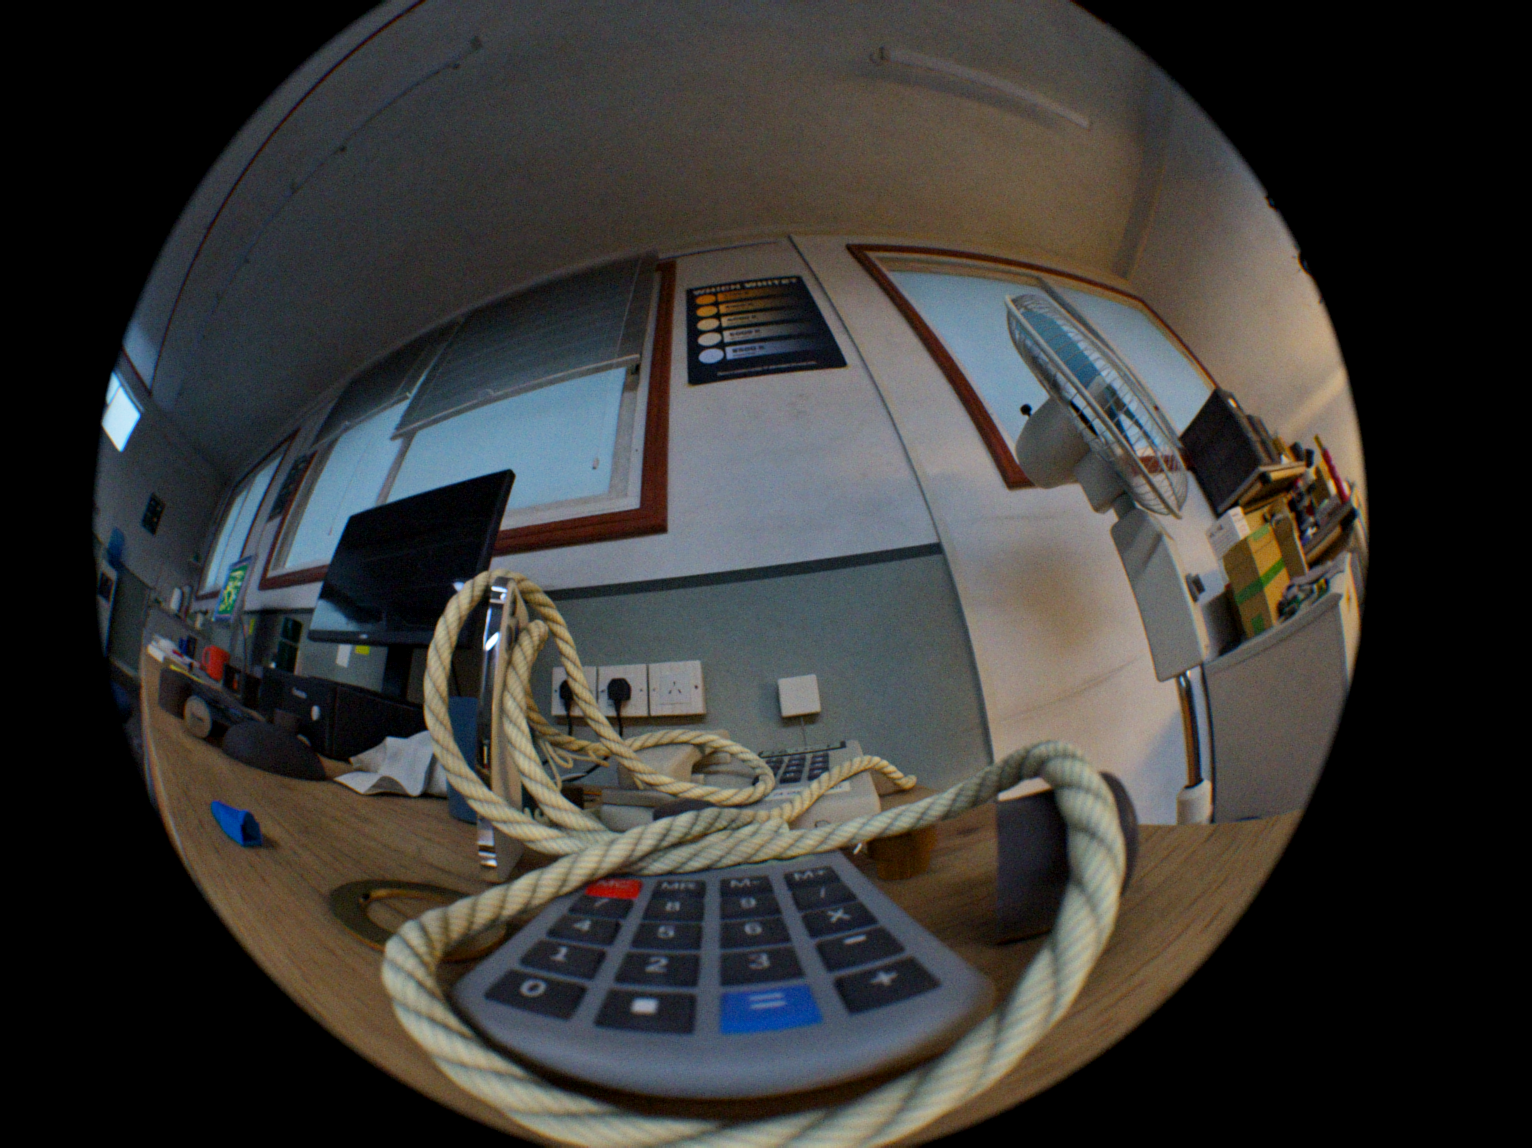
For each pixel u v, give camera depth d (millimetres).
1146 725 420
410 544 536
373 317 1507
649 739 283
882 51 591
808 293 1155
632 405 988
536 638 182
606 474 895
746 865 115
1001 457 737
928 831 110
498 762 134
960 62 598
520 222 1357
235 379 1208
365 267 1211
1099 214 1085
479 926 52
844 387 908
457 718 223
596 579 735
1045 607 589
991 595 621
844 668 603
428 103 588
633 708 583
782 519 749
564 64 678
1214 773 274
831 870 96
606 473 896
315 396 1787
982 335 1081
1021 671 545
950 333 1091
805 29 613
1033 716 503
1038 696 517
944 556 668
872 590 660
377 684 663
